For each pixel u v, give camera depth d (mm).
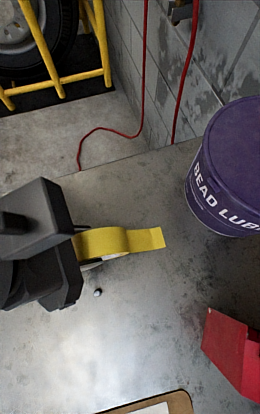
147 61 1015
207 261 341
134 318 311
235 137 266
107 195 384
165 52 810
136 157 415
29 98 1647
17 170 1414
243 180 243
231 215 272
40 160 1443
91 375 286
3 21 1999
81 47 1874
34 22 1137
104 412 271
